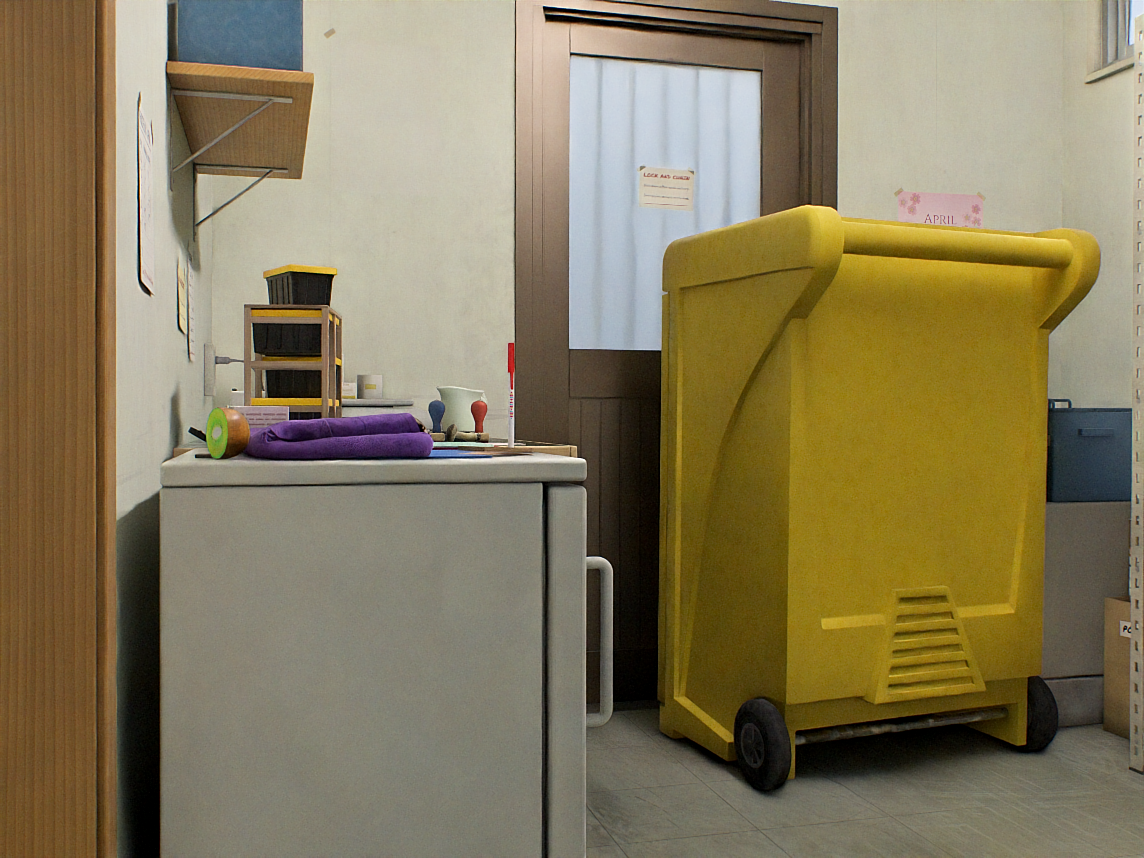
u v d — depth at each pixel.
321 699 1.151
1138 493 2.635
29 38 0.935
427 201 3.033
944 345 2.629
